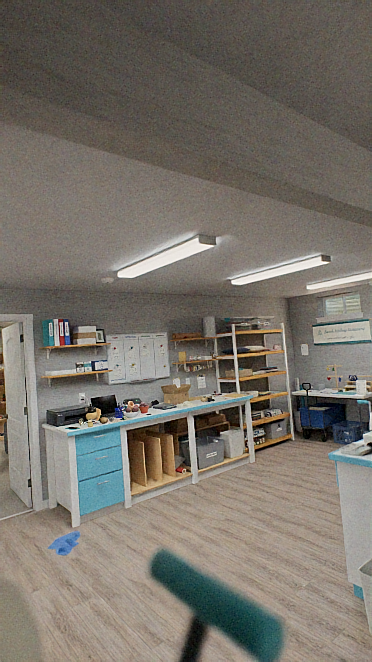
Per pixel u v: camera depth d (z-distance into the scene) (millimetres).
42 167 1595
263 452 5570
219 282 4800
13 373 4529
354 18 969
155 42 973
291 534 3147
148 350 5096
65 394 4370
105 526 3561
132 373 4914
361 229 2903
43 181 1721
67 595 2569
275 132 1256
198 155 1042
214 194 2018
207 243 2750
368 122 1449
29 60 764
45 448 4179
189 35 982
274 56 1077
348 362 6228
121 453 3957
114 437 3925
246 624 254
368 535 2269
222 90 1114
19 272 3430
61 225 2306
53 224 2279
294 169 1304
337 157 1495
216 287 5185
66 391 4380
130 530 3441
